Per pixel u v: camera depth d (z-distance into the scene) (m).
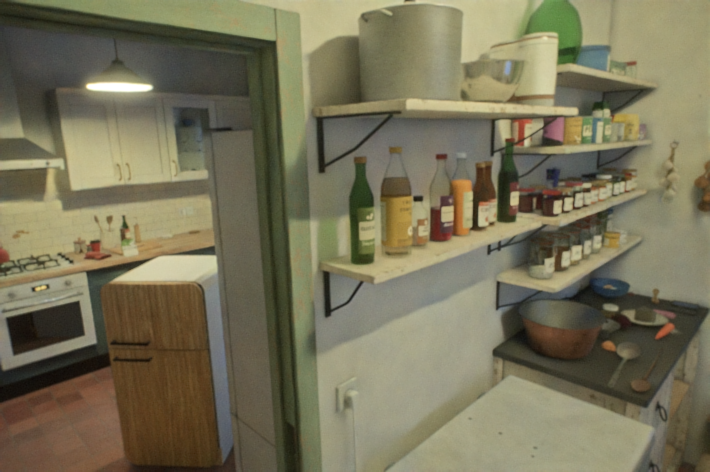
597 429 1.514
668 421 2.115
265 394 1.713
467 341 1.810
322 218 1.192
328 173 1.186
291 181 1.087
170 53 4.342
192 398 2.485
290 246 1.110
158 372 2.469
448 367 1.733
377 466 1.499
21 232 3.695
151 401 2.511
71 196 3.911
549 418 1.578
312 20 1.089
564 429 1.518
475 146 1.666
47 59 3.680
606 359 1.849
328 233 1.213
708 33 2.175
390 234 1.191
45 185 3.771
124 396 2.519
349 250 1.277
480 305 1.846
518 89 1.480
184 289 2.352
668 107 2.333
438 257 1.238
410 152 1.410
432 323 1.618
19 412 3.203
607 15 2.399
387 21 1.001
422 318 1.571
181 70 4.434
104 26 0.817
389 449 1.534
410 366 1.557
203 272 2.530
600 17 2.336
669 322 2.185
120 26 0.820
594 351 1.919
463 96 1.367
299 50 1.055
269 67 1.035
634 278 2.576
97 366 3.760
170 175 4.159
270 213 1.128
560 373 1.764
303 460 1.236
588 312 1.994
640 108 2.420
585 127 1.792
